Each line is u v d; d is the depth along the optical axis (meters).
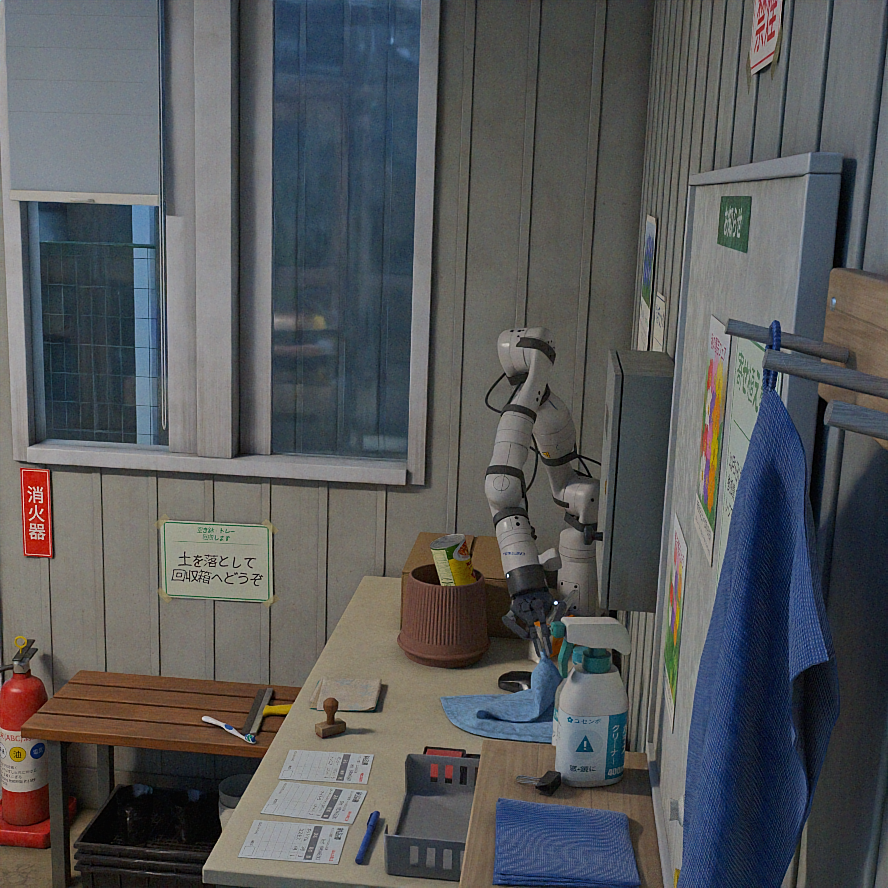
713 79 1.415
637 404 1.530
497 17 2.738
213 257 2.904
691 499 1.237
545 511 2.962
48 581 3.146
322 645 3.097
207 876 1.700
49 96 2.857
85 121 2.858
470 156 2.808
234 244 2.921
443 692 2.323
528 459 2.940
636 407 1.531
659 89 2.344
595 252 2.821
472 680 2.385
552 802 1.384
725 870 0.589
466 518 2.988
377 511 3.006
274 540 3.057
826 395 0.621
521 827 1.310
